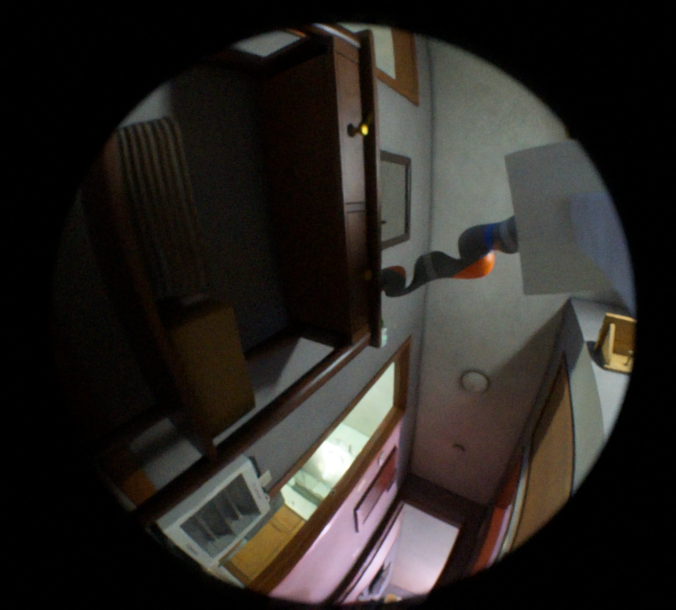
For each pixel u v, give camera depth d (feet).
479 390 7.812
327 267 2.377
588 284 1.613
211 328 1.435
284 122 2.035
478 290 7.040
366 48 1.751
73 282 1.462
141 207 1.015
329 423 4.655
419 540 13.832
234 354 1.610
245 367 1.711
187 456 2.424
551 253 1.697
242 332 2.746
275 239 2.641
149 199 1.032
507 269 6.397
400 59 4.762
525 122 4.887
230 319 1.528
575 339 4.590
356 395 5.353
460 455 9.607
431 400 9.446
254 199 2.543
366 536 8.515
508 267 6.365
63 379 1.435
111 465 1.764
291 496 9.880
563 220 1.574
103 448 1.550
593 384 3.114
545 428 5.164
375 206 2.290
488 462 8.943
